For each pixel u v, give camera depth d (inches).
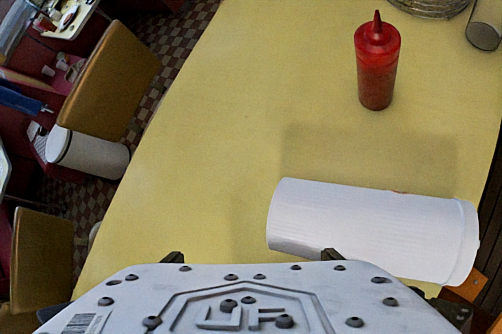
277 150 18.71
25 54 83.82
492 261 32.28
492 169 36.38
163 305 2.30
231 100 21.72
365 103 15.81
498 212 33.82
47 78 92.25
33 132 84.06
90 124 35.38
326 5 19.89
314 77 18.80
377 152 15.43
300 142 18.07
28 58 85.46
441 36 14.71
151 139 24.87
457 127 13.19
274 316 2.02
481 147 12.16
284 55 20.51
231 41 23.58
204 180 20.87
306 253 12.80
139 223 22.89
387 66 11.43
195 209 20.56
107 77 34.49
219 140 21.21
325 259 5.39
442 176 13.09
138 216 23.15
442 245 9.07
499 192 34.64
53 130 63.96
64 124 32.55
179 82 25.21
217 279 3.01
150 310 2.19
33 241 34.74
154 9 90.65
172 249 20.57
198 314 2.11
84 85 32.63
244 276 3.07
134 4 93.16
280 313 2.06
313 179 16.99
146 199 23.20
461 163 12.65
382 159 15.17
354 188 12.73
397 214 10.55
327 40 19.04
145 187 23.63
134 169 24.92
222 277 3.07
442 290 27.82
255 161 19.28
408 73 15.49
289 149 18.31
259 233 17.71
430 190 13.28
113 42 33.15
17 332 34.68
